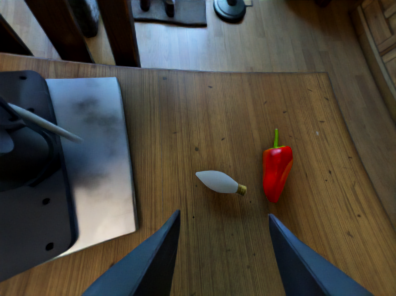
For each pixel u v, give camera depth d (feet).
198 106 0.939
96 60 3.731
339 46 4.978
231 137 0.914
